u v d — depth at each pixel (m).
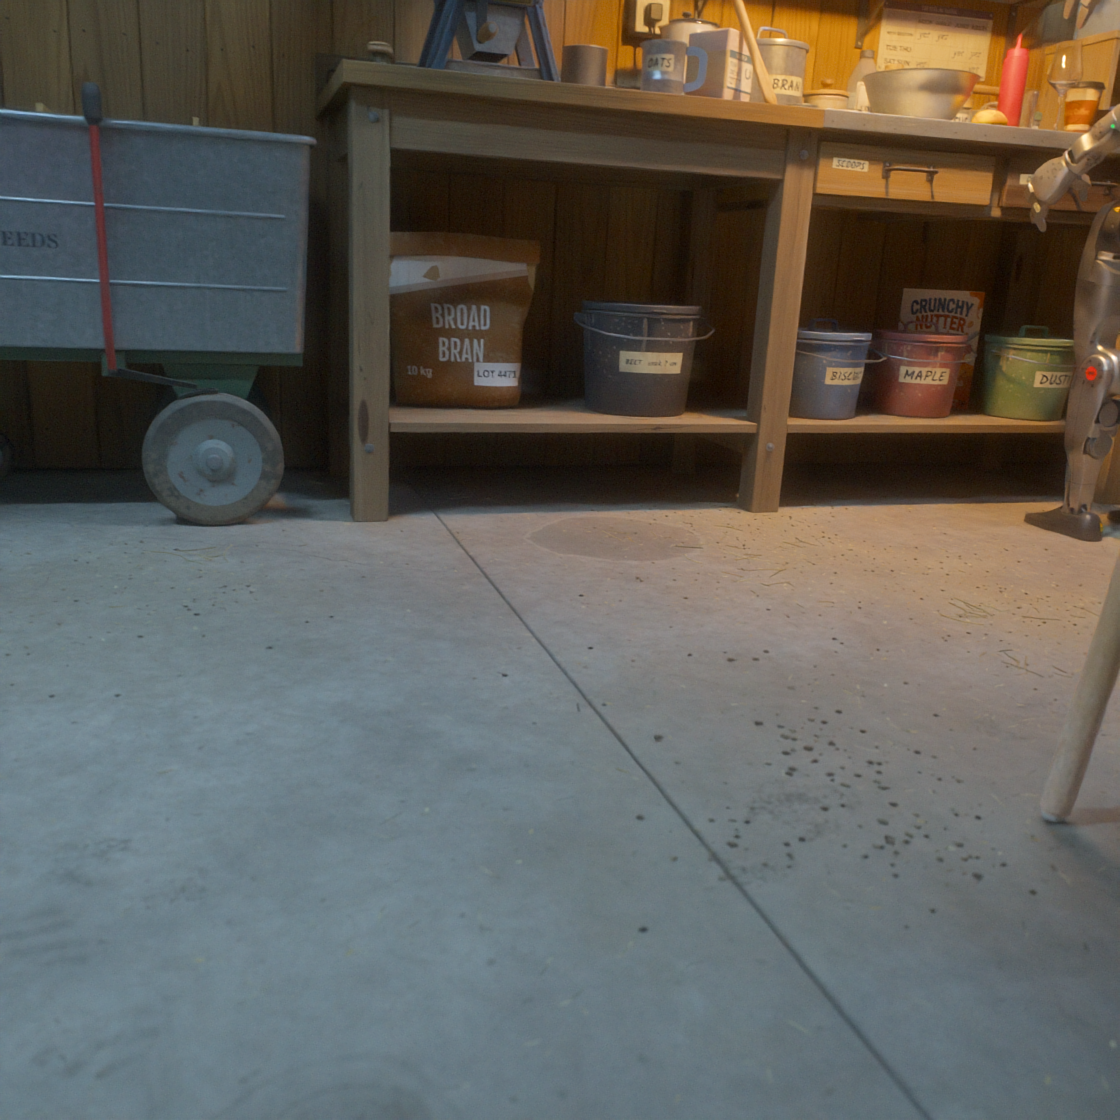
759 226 2.850
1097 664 1.036
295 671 1.372
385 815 1.028
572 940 0.852
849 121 2.210
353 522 2.158
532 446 2.827
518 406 2.469
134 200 1.882
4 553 1.826
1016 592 1.894
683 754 1.190
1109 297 2.227
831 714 1.320
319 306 2.574
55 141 1.820
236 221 1.939
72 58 2.293
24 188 1.828
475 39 2.165
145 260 1.916
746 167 2.212
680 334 2.353
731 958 0.839
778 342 2.331
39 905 0.865
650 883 0.936
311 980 0.790
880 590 1.864
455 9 2.127
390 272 2.322
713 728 1.262
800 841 1.018
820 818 1.064
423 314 2.320
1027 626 1.705
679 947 0.850
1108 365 2.229
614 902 0.905
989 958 0.857
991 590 1.898
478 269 2.357
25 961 0.798
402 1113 0.672
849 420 2.507
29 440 2.465
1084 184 2.245
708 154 2.181
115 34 2.304
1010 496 2.769
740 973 0.822
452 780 1.104
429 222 2.597
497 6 2.161
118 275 1.911
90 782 1.065
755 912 0.901
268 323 2.010
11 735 1.158
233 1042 0.726
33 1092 0.677
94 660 1.376
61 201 1.847
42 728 1.178
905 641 1.604
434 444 2.747
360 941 0.838
